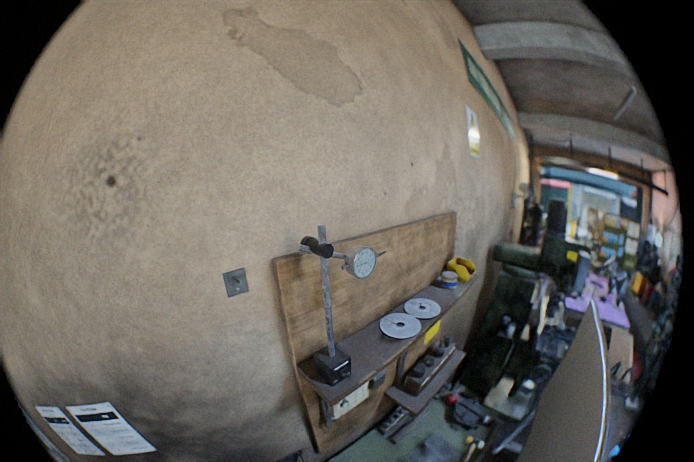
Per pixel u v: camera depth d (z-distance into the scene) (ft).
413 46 1.674
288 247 1.319
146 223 0.795
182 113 0.775
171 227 0.883
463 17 2.729
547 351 2.693
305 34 1.010
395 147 1.738
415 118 1.855
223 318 1.135
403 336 1.600
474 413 2.324
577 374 1.172
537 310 8.161
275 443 1.577
